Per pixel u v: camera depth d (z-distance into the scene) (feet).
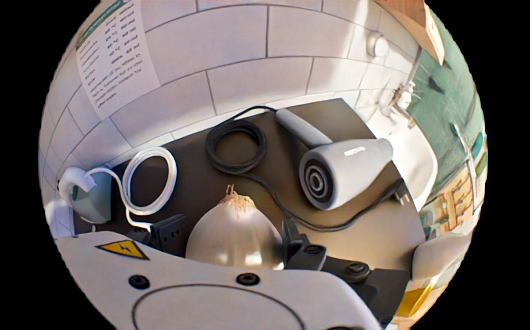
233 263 0.238
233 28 0.540
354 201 0.749
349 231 0.661
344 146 0.593
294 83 0.974
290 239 0.222
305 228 0.683
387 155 0.701
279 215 0.720
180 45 0.505
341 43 0.762
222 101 0.891
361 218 0.693
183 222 0.322
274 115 1.078
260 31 0.597
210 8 0.404
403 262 0.478
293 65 0.846
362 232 0.650
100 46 0.193
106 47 0.235
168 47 0.481
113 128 0.617
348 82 1.124
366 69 1.035
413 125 1.075
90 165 0.637
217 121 1.005
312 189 0.671
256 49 0.684
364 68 1.019
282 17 0.549
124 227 0.598
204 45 0.562
